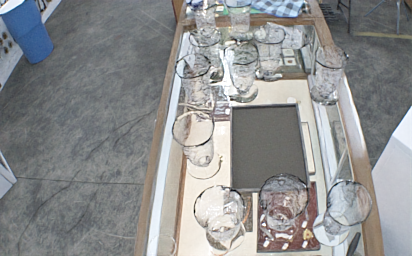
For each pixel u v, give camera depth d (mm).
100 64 2581
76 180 1889
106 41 2791
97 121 2176
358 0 2797
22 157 2064
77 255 1575
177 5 2388
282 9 1136
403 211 865
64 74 2584
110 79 2436
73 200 1801
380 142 1784
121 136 2063
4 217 1758
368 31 2464
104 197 1795
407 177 776
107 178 1875
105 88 2379
